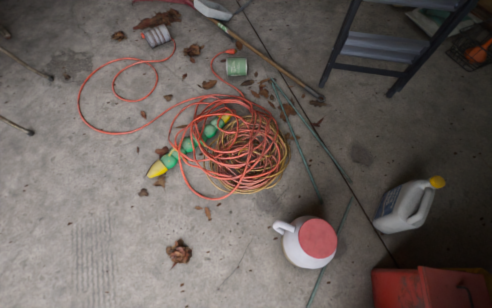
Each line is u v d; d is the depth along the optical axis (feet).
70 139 3.749
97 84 4.296
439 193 3.398
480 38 5.024
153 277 2.859
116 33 4.806
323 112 4.056
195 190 3.378
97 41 4.842
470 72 4.546
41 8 5.342
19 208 3.230
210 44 4.838
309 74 4.473
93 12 5.294
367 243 3.069
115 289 2.796
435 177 2.507
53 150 3.653
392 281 2.441
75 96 4.159
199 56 4.669
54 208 3.235
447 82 4.417
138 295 2.770
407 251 3.029
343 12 5.400
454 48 4.844
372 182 3.466
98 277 2.852
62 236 3.067
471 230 3.161
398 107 4.126
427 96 4.251
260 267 2.923
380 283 2.655
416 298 2.073
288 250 2.543
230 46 4.816
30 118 3.929
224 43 4.857
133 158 3.605
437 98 4.232
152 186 3.399
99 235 3.078
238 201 3.310
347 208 3.250
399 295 2.305
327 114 4.037
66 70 4.451
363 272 2.910
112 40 4.862
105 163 3.560
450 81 4.430
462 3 2.692
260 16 5.295
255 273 2.892
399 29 5.135
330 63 3.691
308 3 5.549
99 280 2.838
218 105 3.919
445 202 3.337
